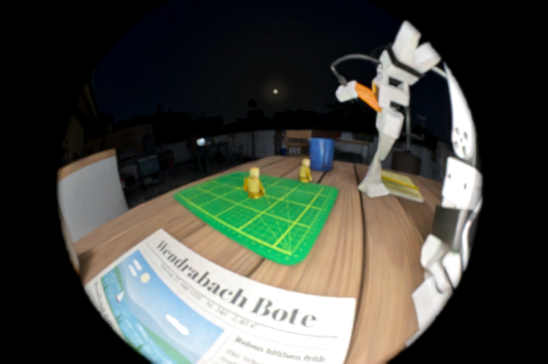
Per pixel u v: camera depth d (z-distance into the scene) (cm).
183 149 524.3
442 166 76.4
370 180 25.8
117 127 272.3
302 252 12.5
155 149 369.6
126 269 6.5
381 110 14.9
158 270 8.3
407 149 102.4
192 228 16.5
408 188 22.8
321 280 9.3
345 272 9.5
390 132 14.3
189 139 404.7
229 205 22.3
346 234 14.4
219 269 10.1
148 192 227.8
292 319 5.8
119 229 12.6
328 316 5.5
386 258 9.3
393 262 8.4
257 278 10.1
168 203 23.2
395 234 12.0
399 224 13.5
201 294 7.4
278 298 7.6
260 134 447.2
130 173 287.3
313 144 39.5
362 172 39.5
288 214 19.3
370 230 14.1
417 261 6.6
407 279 5.6
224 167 397.7
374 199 21.7
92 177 21.2
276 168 45.5
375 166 23.0
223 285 8.6
